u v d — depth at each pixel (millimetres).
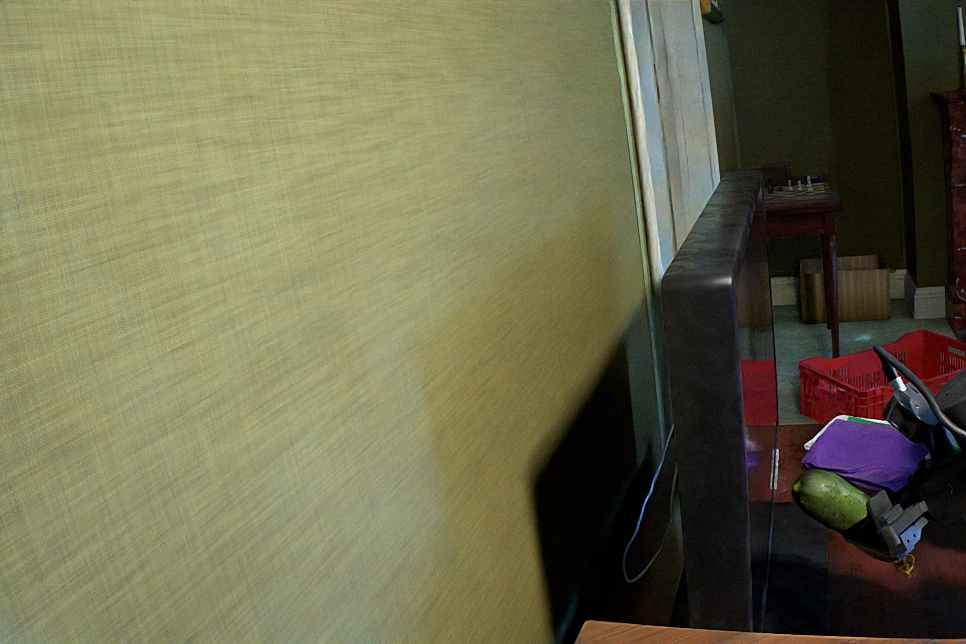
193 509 419
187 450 418
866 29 3914
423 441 677
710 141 2908
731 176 1180
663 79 2890
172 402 410
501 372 852
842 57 3996
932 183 3663
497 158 875
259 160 489
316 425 533
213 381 441
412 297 673
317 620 517
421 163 701
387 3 654
